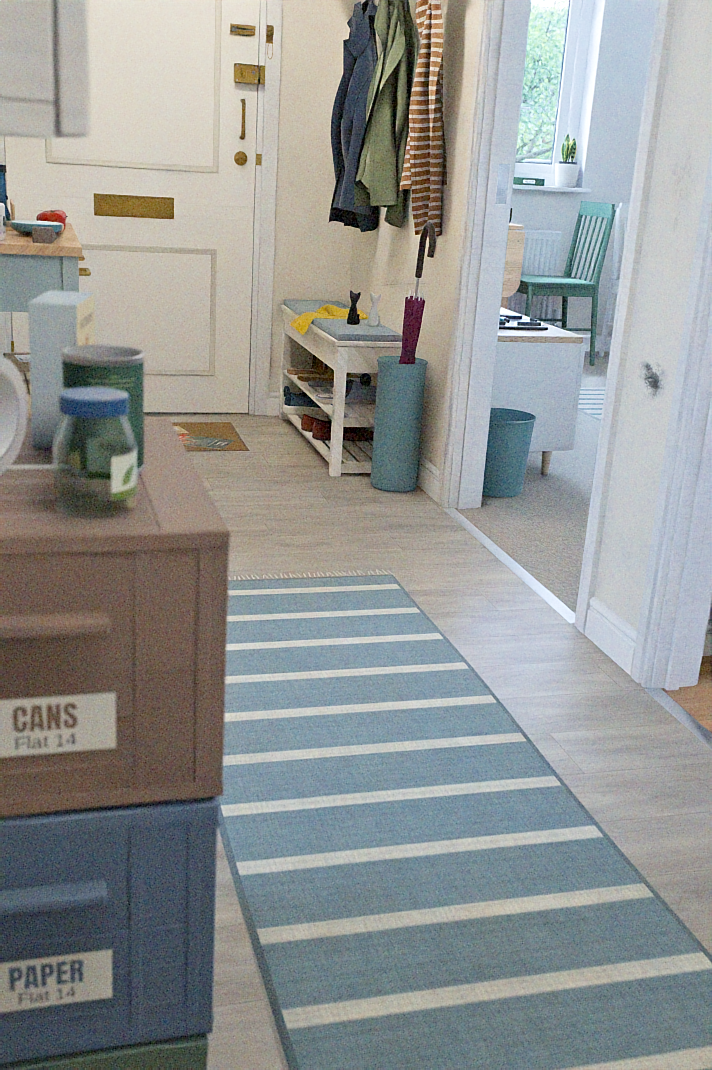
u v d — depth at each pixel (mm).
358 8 4006
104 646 904
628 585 2482
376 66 3789
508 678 2402
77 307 1070
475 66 3216
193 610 914
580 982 1511
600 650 2574
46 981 984
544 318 6674
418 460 3735
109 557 881
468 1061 1366
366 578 2920
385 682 2342
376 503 3577
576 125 6638
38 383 1087
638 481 2428
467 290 3364
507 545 3255
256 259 4495
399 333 4011
